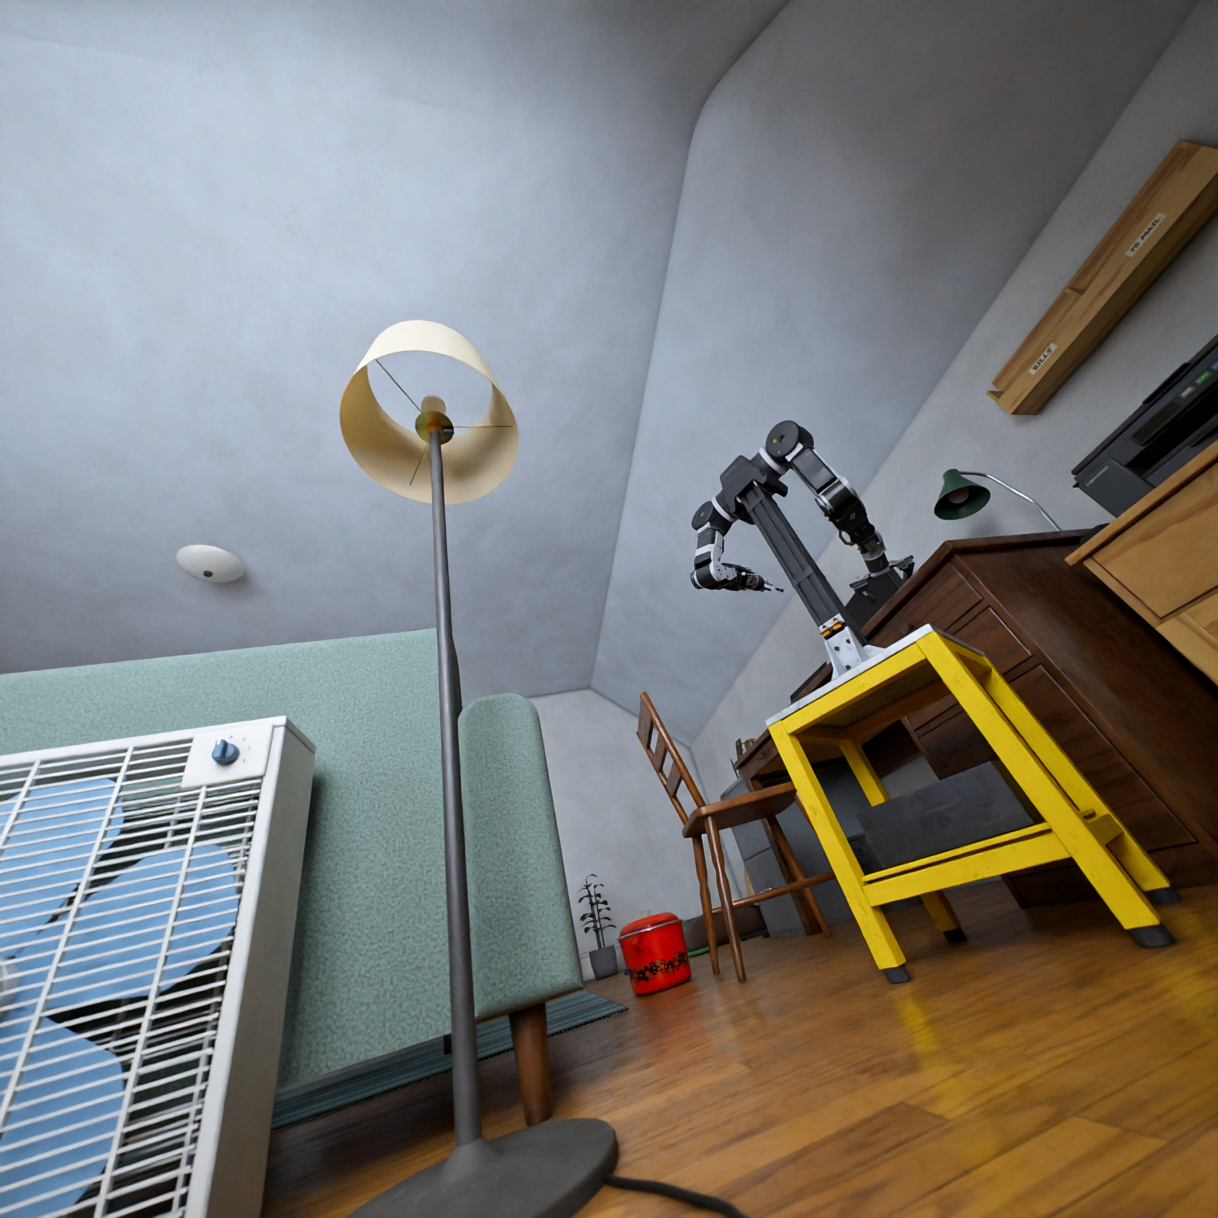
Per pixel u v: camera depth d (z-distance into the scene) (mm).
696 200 1779
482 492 1222
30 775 541
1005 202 1407
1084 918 785
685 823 1747
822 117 1480
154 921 509
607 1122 472
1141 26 1127
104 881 581
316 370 1965
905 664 806
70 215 1462
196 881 506
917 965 811
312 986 586
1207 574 857
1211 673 854
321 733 773
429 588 3161
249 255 1634
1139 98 1182
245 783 570
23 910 498
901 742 2058
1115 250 1246
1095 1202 223
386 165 1541
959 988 613
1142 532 935
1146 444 948
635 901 3811
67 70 1257
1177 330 1167
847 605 2125
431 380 2107
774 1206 291
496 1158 421
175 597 2715
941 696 1010
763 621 3038
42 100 1285
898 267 1619
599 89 1512
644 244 1890
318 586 2911
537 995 617
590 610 3813
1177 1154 237
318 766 741
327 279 1737
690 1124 447
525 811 747
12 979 461
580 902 3604
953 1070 396
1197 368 884
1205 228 1104
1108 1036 374
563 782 4297
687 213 1820
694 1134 423
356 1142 765
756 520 1293
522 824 735
